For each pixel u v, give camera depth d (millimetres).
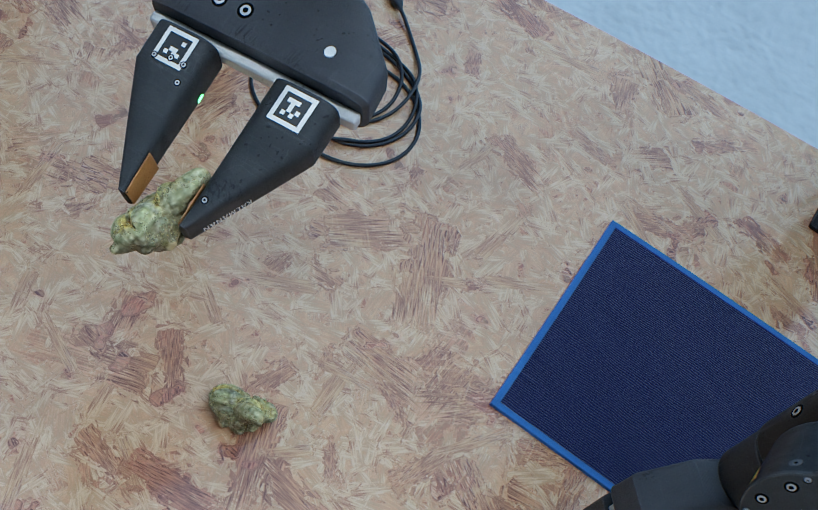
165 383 666
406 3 840
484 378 680
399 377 677
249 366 675
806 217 761
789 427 447
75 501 627
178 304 694
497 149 772
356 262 717
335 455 649
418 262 720
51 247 710
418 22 830
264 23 418
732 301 716
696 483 494
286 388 669
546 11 846
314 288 705
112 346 677
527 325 701
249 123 422
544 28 837
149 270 705
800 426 421
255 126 419
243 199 429
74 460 639
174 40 434
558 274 722
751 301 721
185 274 705
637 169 772
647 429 665
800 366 694
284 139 414
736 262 737
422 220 737
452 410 668
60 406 655
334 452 650
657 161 777
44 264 703
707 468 495
